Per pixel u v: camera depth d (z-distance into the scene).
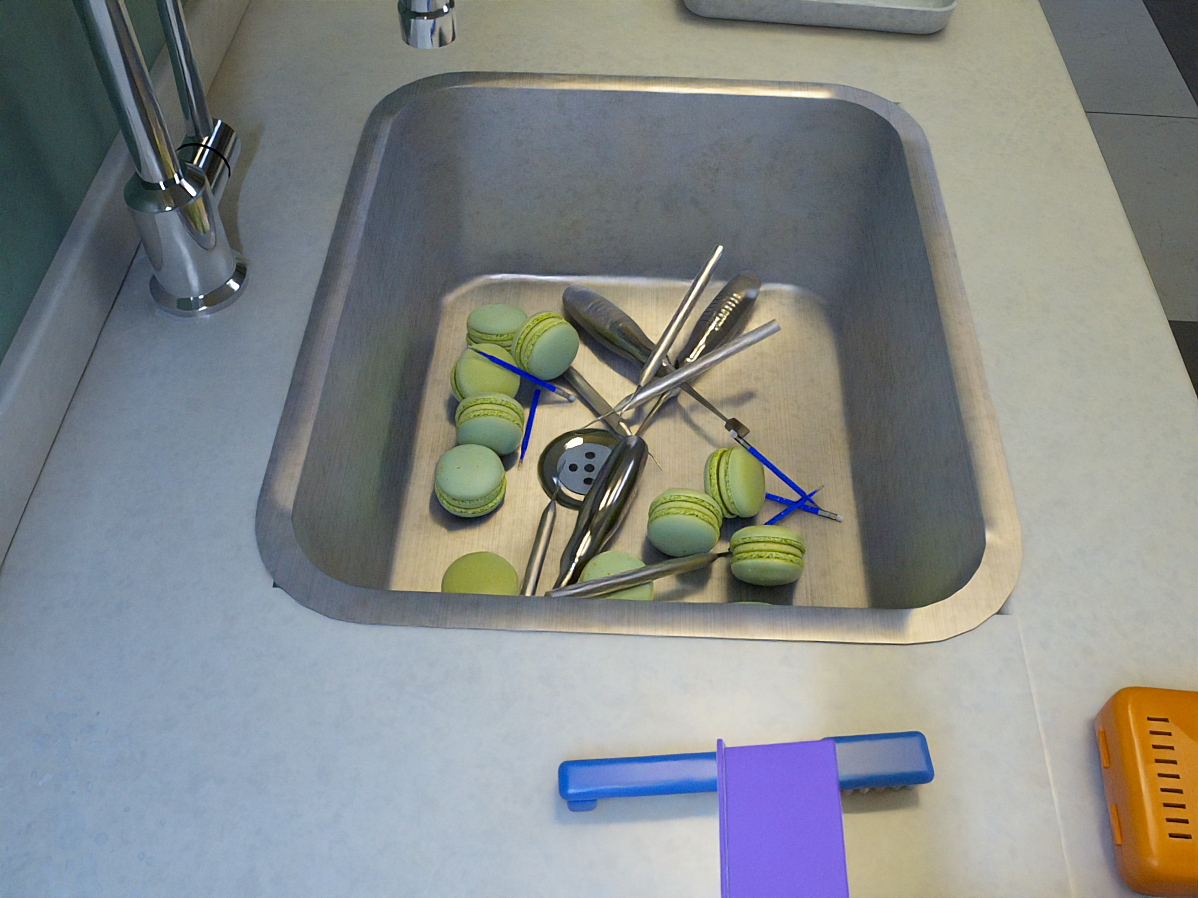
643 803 0.441
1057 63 0.769
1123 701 0.440
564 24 0.790
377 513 0.674
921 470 0.620
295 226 0.652
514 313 0.790
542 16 0.796
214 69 0.740
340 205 0.664
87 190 0.593
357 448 0.633
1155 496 0.537
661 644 0.485
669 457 0.755
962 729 0.461
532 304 0.845
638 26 0.789
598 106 0.747
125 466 0.542
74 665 0.475
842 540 0.715
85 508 0.526
